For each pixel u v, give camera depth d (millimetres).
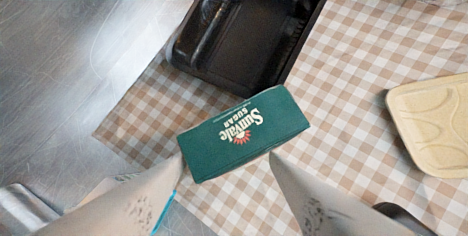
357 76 327
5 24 253
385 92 317
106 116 364
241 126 151
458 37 324
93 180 340
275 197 300
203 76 297
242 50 359
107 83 380
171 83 364
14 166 349
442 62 318
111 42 360
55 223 74
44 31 281
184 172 324
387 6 348
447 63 317
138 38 396
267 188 304
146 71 376
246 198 304
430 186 284
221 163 147
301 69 341
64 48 308
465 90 304
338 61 337
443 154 289
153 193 102
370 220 76
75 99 363
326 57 341
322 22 356
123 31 367
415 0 345
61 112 356
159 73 372
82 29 314
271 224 293
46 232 70
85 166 348
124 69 383
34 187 349
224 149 149
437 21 333
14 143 329
